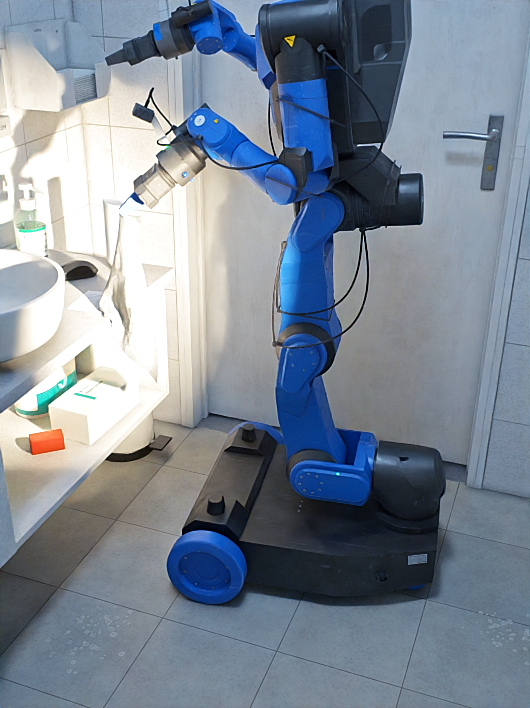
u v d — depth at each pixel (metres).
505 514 2.465
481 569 2.251
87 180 2.612
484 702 1.862
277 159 1.670
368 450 2.143
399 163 2.345
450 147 2.278
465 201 2.325
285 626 2.059
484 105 2.202
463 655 1.982
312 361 1.961
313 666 1.948
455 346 2.519
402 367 2.611
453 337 2.509
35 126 2.317
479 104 2.205
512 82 2.154
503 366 2.386
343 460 2.177
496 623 2.075
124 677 1.914
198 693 1.876
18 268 1.880
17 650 1.982
